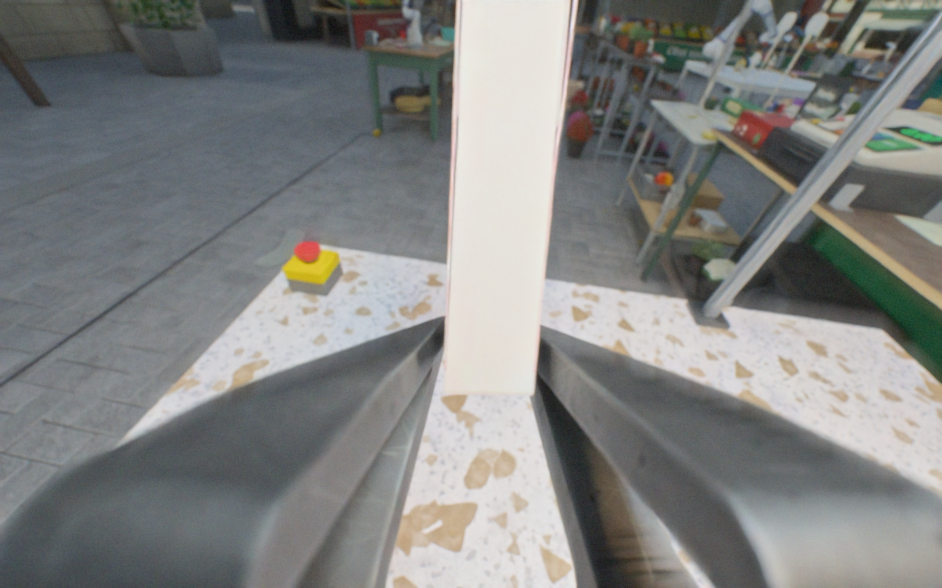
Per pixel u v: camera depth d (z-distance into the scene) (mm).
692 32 9626
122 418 1154
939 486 414
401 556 320
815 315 1157
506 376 70
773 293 1239
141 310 1519
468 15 60
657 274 2071
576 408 57
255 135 3296
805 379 525
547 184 65
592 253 2188
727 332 591
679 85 5223
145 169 2565
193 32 4587
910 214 882
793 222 467
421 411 74
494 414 437
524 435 419
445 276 644
